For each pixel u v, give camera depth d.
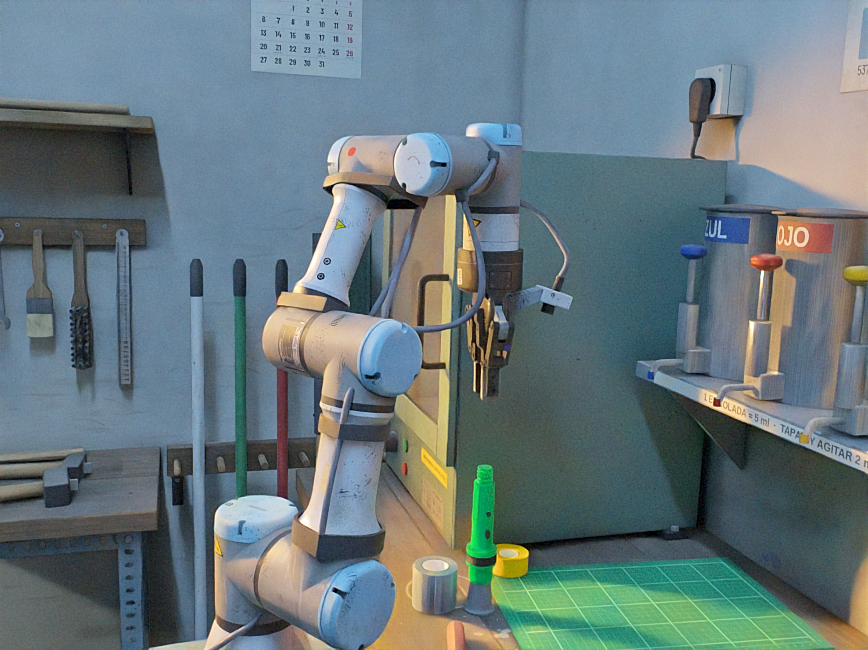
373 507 0.848
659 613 1.037
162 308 1.841
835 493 1.059
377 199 0.923
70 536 1.485
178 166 1.803
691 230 1.202
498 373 0.965
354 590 0.806
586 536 1.234
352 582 0.803
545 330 1.160
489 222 0.930
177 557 1.939
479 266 0.881
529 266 1.138
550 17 1.835
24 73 1.690
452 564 1.046
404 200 0.949
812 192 1.091
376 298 1.977
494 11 1.949
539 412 1.178
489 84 1.973
